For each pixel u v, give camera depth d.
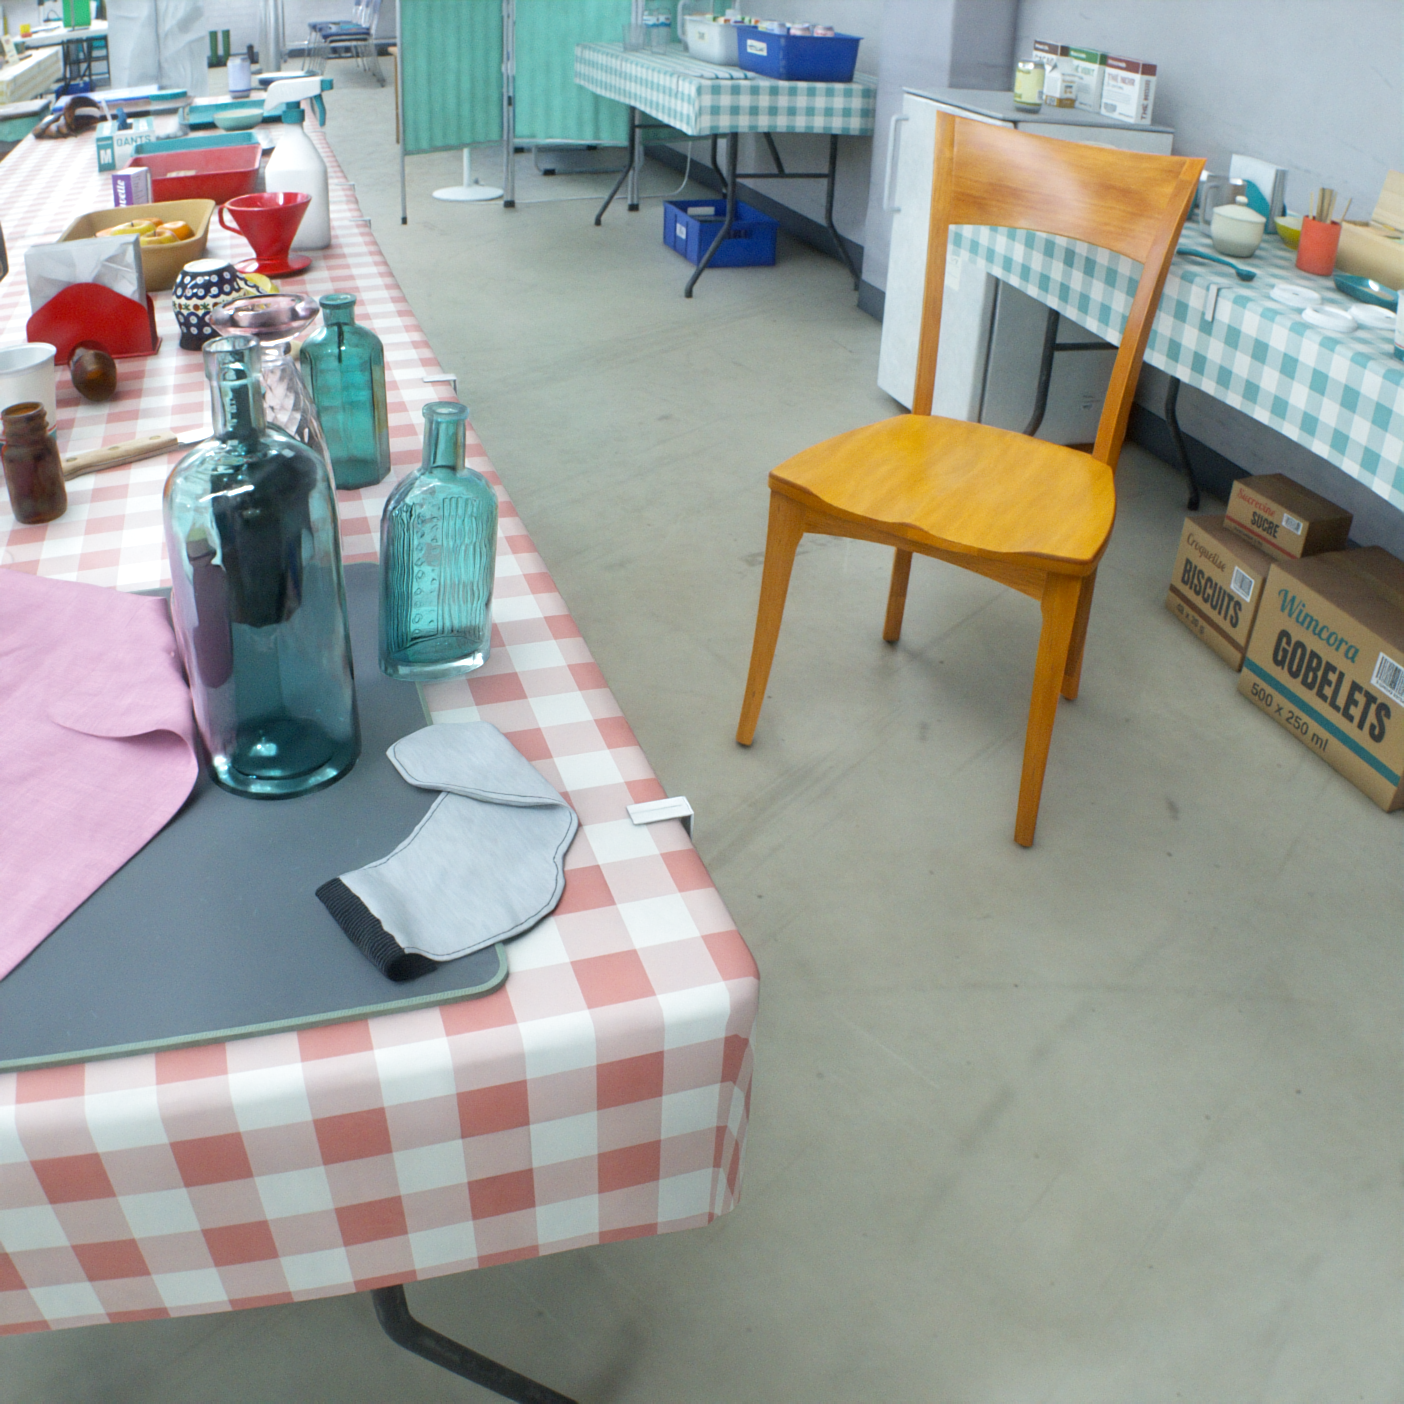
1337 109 2.396
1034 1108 1.443
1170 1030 1.548
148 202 1.840
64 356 1.316
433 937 0.594
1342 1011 1.567
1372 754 1.959
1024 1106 1.446
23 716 0.734
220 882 0.623
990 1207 1.323
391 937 0.576
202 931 0.593
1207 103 2.784
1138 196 1.828
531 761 0.729
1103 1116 1.431
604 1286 1.233
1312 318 1.682
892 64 3.763
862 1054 1.516
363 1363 1.137
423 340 1.386
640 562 2.589
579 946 0.605
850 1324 1.200
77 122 2.938
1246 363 1.778
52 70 5.854
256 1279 0.578
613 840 0.673
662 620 2.393
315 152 1.689
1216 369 1.845
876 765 2.026
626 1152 0.611
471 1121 0.565
